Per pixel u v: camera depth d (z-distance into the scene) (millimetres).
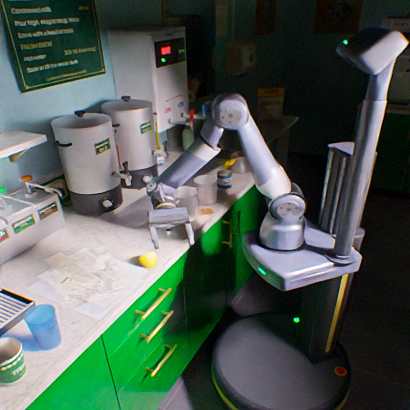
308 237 1336
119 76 1843
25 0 1354
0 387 925
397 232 3013
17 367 902
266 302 2345
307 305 1609
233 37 2836
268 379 1601
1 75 1371
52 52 1504
